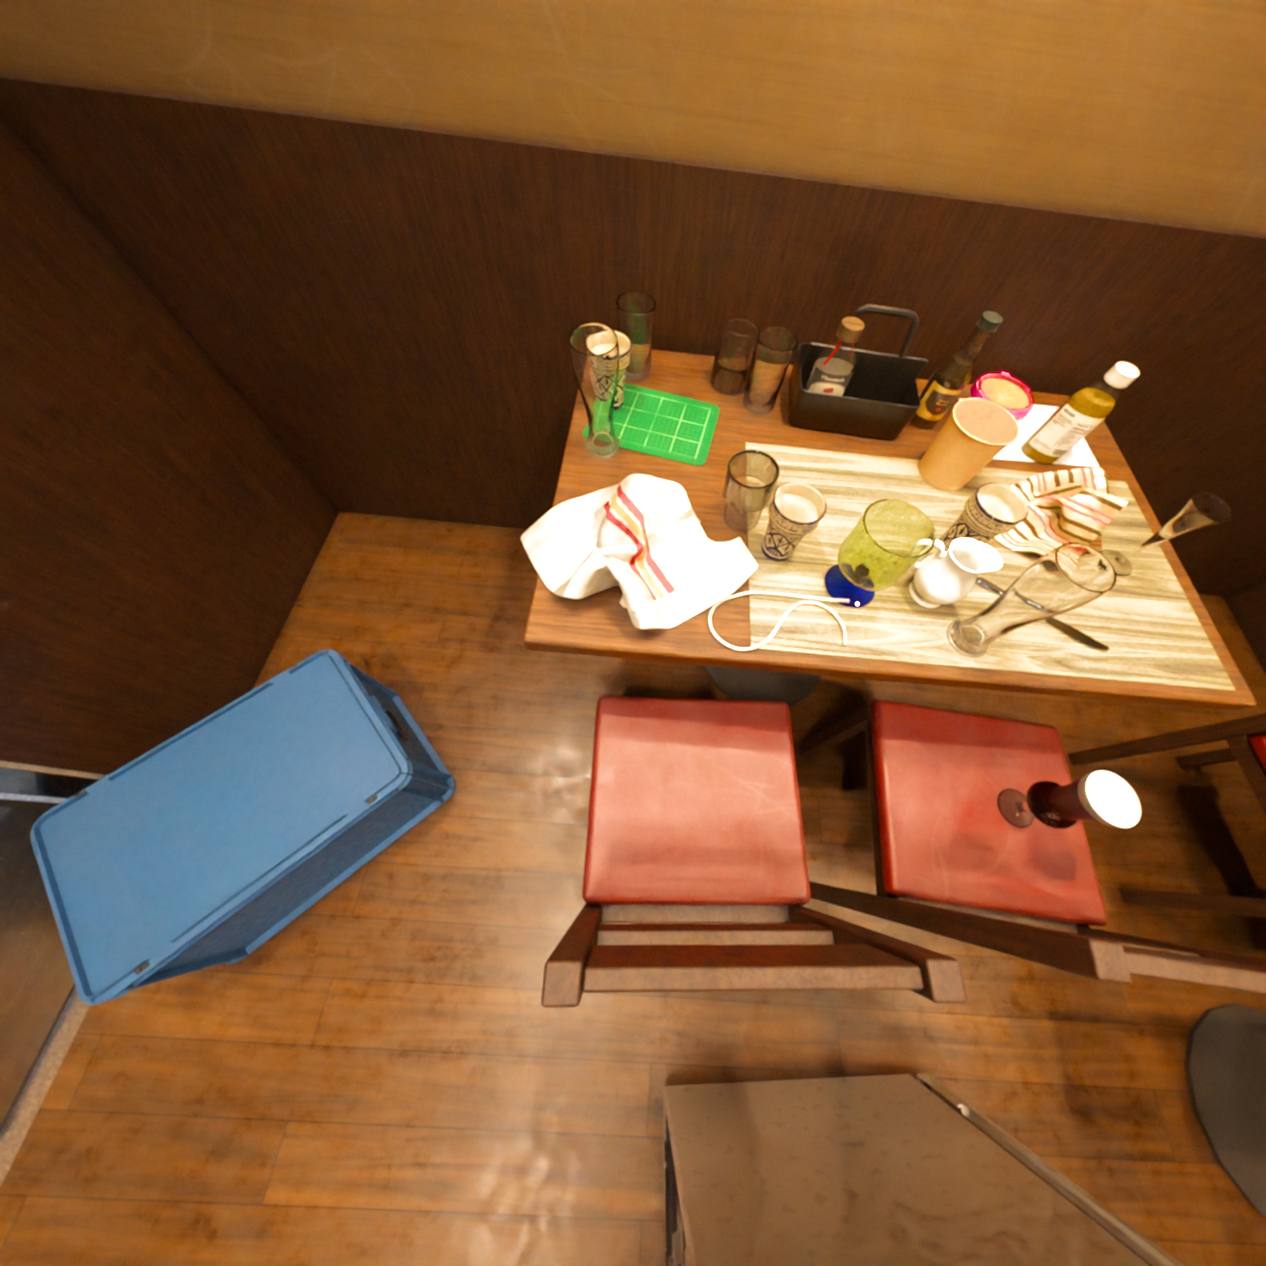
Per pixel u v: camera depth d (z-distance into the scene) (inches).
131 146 30.60
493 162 30.17
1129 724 59.05
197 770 37.48
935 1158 29.68
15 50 27.45
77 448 35.05
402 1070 39.42
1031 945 20.52
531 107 28.23
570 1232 35.97
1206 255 32.22
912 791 34.75
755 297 36.48
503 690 55.00
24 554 32.61
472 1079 39.49
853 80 26.43
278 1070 38.86
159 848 34.89
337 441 52.97
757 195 30.83
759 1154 30.26
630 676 56.98
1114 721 59.09
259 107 28.83
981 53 25.27
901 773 35.30
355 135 29.41
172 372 41.30
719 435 35.15
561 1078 39.94
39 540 33.35
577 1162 37.72
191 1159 36.22
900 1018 43.59
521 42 25.95
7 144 30.04
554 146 29.44
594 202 31.72
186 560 44.04
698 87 27.05
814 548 30.83
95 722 37.80
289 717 39.87
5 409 31.03
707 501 32.09
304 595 58.64
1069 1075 42.61
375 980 41.99
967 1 23.78
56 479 33.99
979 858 32.97
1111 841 52.34
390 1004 41.31
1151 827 53.38
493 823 48.49
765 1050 41.80
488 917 44.77
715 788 33.79
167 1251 34.08
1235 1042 44.09
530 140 29.57
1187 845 52.76
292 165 30.95
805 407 34.28
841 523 31.99
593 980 16.63
